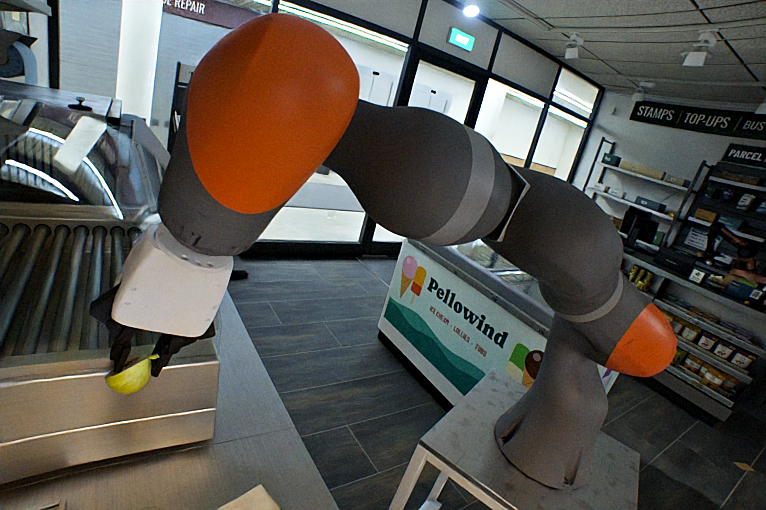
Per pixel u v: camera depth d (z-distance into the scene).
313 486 0.548
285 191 0.317
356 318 2.944
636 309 0.629
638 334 0.635
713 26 2.396
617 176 5.037
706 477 2.106
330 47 0.268
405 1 3.226
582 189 5.474
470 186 0.366
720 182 4.051
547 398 0.806
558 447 0.782
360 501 1.532
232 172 0.286
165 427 0.510
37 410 0.410
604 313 0.605
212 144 0.276
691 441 2.389
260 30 0.250
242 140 0.272
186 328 0.392
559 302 0.583
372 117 0.396
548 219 0.454
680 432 2.453
